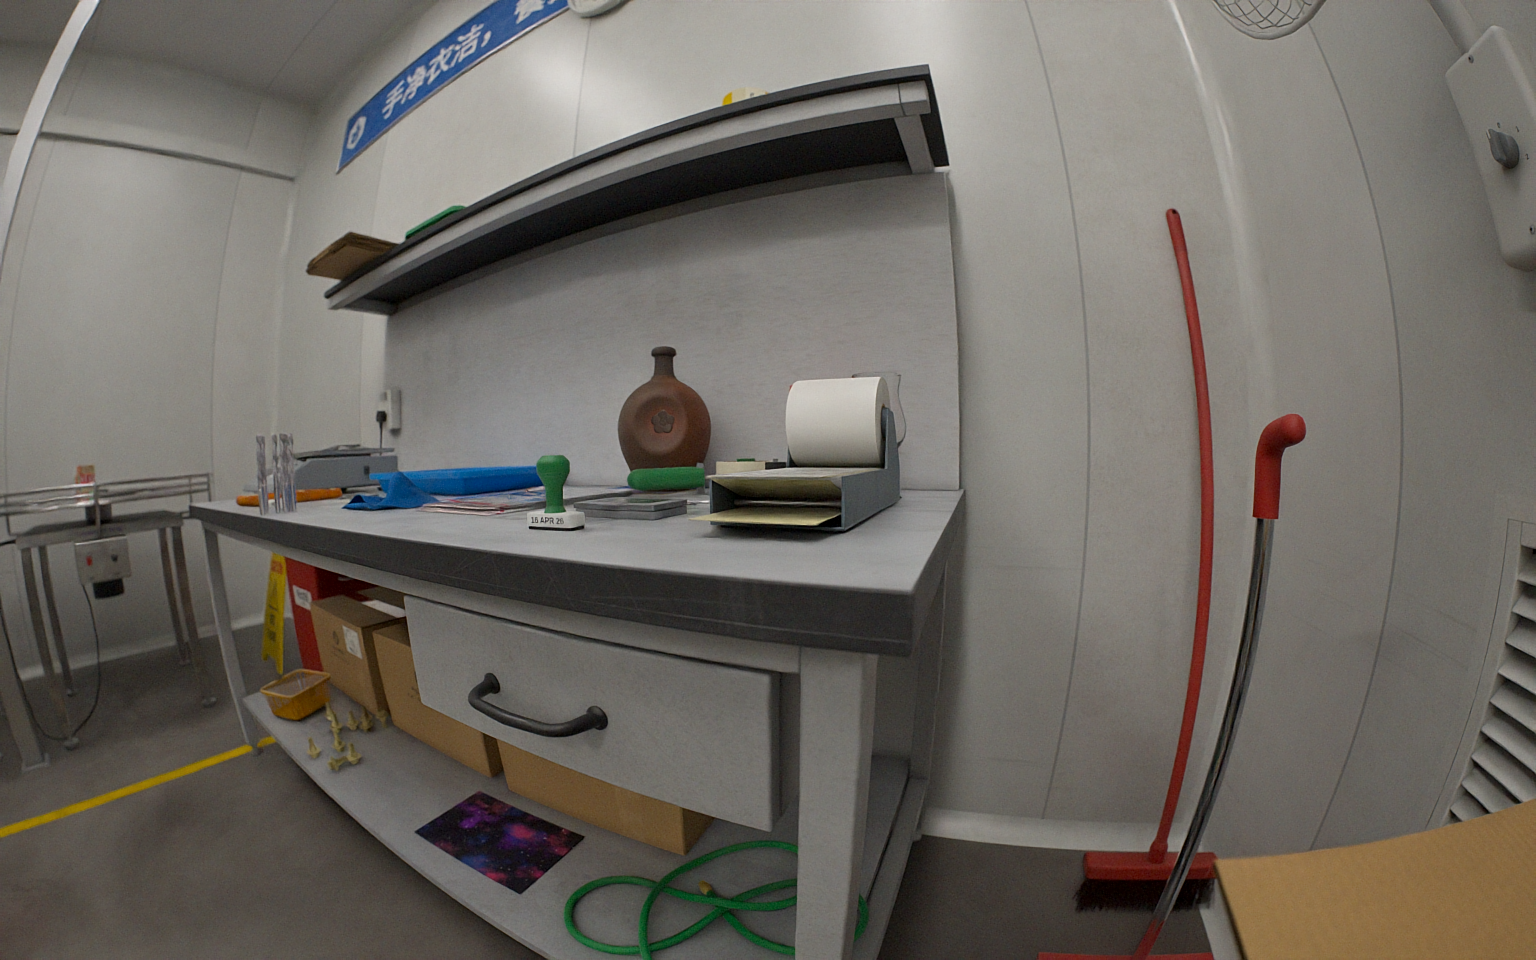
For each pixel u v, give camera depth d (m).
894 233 0.883
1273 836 0.519
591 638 0.395
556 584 0.350
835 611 0.273
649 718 0.371
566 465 0.480
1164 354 0.789
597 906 0.623
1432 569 0.295
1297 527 0.618
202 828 0.702
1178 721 0.825
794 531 0.459
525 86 1.318
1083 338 0.849
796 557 0.346
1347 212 0.382
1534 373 0.131
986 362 0.927
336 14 1.388
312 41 1.491
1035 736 0.948
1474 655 0.210
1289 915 0.092
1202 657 0.685
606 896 0.646
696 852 0.759
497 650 0.433
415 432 1.490
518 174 1.345
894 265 0.891
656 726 0.369
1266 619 0.701
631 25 1.146
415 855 0.663
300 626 1.558
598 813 0.803
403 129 1.613
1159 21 0.652
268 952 0.485
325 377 1.934
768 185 0.977
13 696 0.500
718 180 0.967
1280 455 0.375
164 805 0.707
